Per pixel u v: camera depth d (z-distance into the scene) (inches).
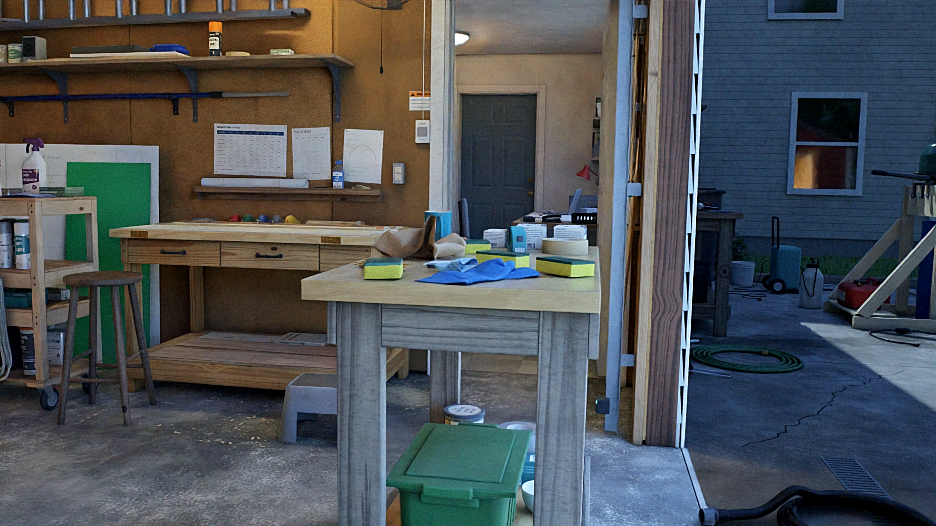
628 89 113.58
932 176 213.48
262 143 157.13
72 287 119.23
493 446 64.69
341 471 55.61
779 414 131.18
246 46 155.72
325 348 146.82
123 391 119.41
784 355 173.75
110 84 162.45
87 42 162.52
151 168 157.31
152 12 158.93
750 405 136.50
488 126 322.95
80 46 162.94
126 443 111.68
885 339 195.18
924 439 118.11
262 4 154.16
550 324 51.60
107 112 163.25
